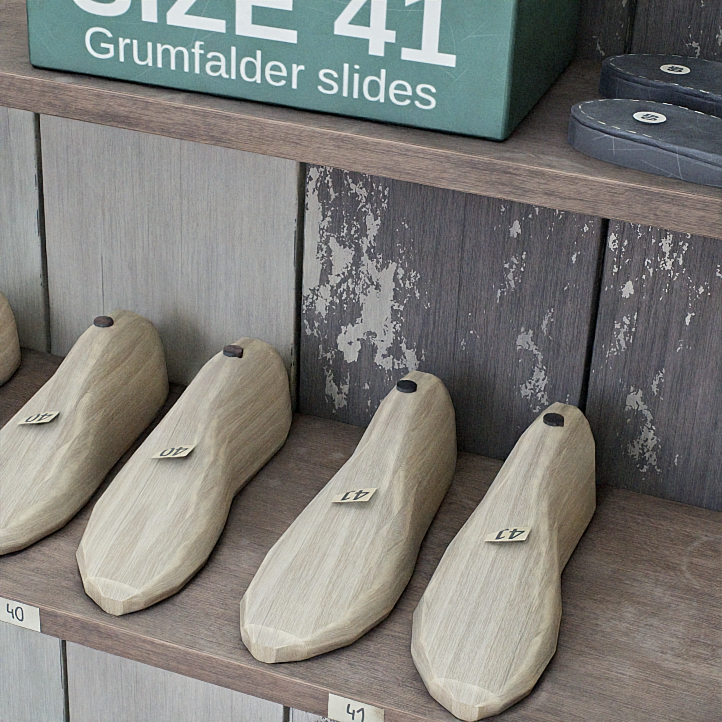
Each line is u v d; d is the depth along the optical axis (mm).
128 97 917
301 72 889
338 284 1153
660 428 1106
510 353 1125
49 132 1188
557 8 926
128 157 1172
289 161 1124
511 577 958
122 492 1032
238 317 1196
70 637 989
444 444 1088
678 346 1075
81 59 932
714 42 982
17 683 1455
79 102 930
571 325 1098
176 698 1388
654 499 1125
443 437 1085
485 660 917
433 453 1063
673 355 1080
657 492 1128
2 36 1002
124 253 1210
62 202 1211
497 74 851
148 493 1028
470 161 855
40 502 1038
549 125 900
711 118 871
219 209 1162
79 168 1192
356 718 929
